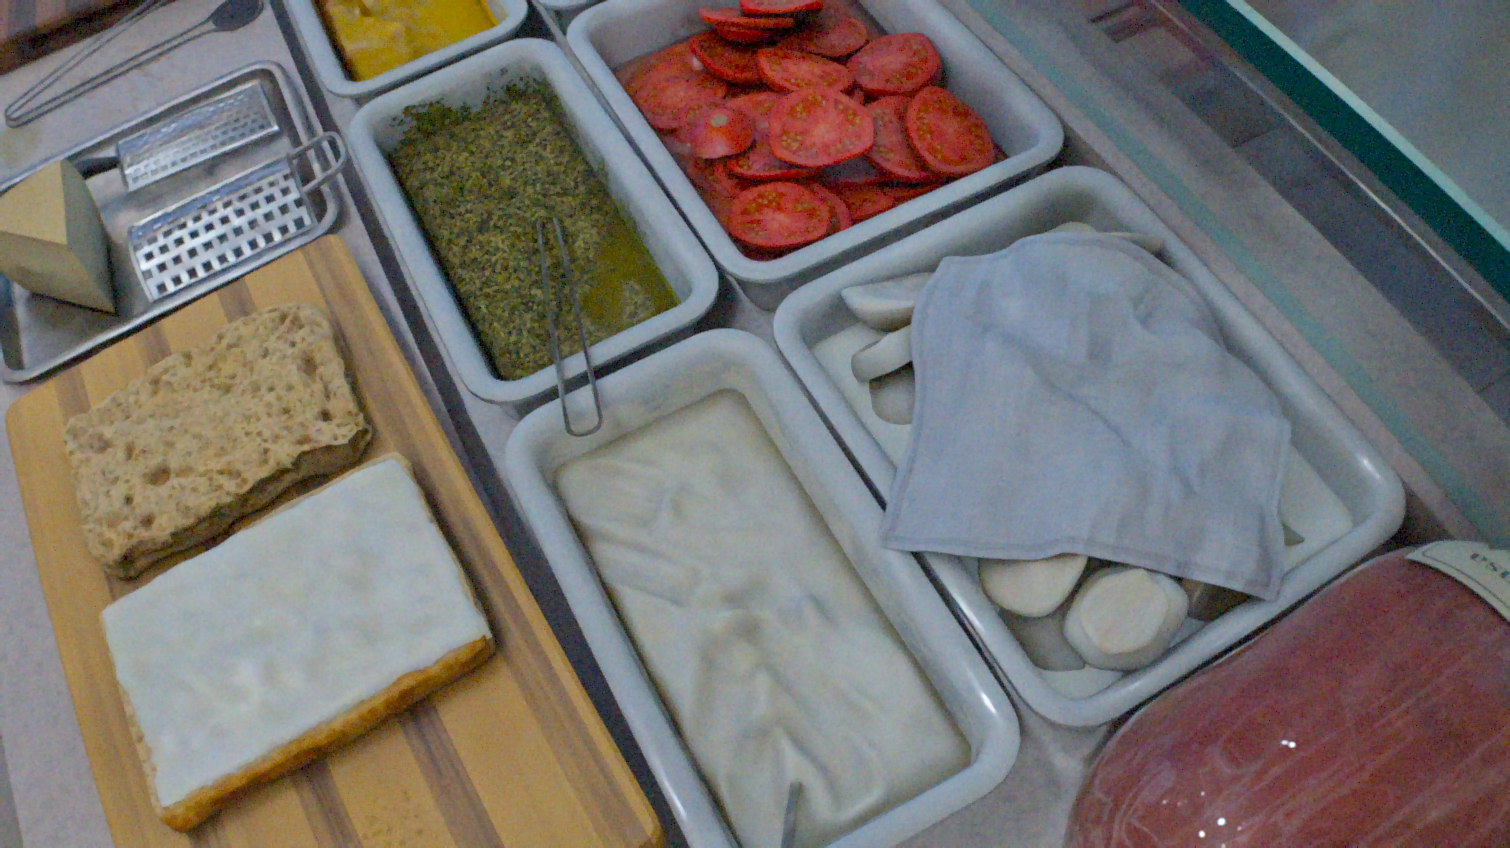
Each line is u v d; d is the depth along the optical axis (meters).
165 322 0.774
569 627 0.720
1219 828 0.469
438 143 0.917
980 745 0.607
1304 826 0.457
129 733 0.616
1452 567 0.523
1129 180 0.806
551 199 0.859
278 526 0.644
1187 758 0.494
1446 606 0.506
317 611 0.617
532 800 0.580
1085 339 0.684
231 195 0.845
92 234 0.837
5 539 0.735
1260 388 0.673
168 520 0.654
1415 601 0.515
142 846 0.581
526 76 0.931
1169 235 0.756
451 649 0.602
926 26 0.902
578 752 0.592
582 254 0.836
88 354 0.814
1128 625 0.599
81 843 0.619
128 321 0.805
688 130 0.877
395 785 0.590
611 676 0.631
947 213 0.822
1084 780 0.552
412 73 0.917
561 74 0.894
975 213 0.780
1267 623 0.615
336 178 0.881
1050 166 0.884
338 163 0.847
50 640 0.691
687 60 0.942
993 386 0.661
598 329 0.807
